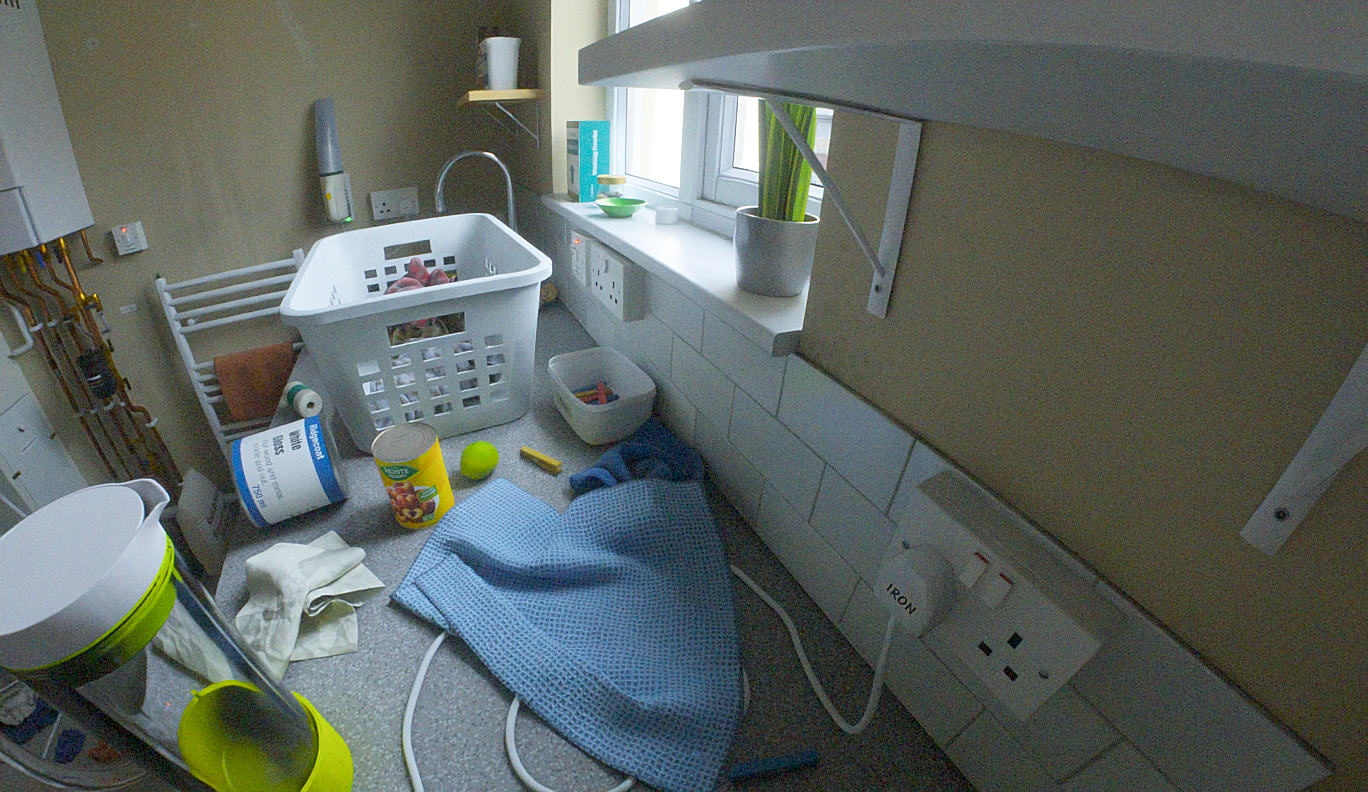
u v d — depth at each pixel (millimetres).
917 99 172
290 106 1109
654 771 324
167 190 1030
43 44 664
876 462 369
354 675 368
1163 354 177
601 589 481
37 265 890
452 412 668
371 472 611
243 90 1020
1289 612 128
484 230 961
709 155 755
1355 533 106
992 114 165
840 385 393
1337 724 105
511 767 322
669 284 587
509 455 664
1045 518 250
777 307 479
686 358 636
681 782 320
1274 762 123
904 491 347
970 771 305
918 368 324
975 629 261
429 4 1144
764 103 428
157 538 171
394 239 908
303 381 809
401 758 314
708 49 140
